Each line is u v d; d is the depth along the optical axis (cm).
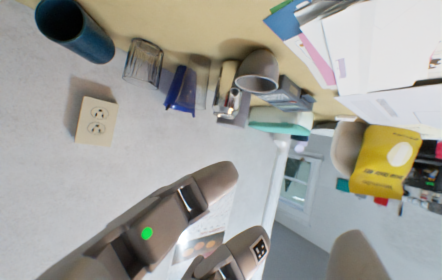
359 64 24.0
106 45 31.9
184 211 9.1
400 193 54.6
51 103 34.9
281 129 59.6
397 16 16.3
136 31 31.4
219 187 9.8
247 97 43.1
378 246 199.3
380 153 52.3
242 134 75.0
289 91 38.1
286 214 287.3
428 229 173.2
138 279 6.6
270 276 168.5
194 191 9.3
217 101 34.2
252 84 34.3
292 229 281.4
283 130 61.1
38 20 25.5
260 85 33.9
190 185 9.3
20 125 32.6
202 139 61.2
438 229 168.4
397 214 191.7
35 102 33.4
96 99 36.9
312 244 249.8
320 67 28.2
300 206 286.0
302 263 199.6
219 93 34.1
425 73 25.0
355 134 62.2
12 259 34.4
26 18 31.2
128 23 29.4
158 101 49.0
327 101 46.8
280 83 36.3
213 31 26.7
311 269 192.1
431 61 23.1
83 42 27.3
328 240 239.3
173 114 52.6
